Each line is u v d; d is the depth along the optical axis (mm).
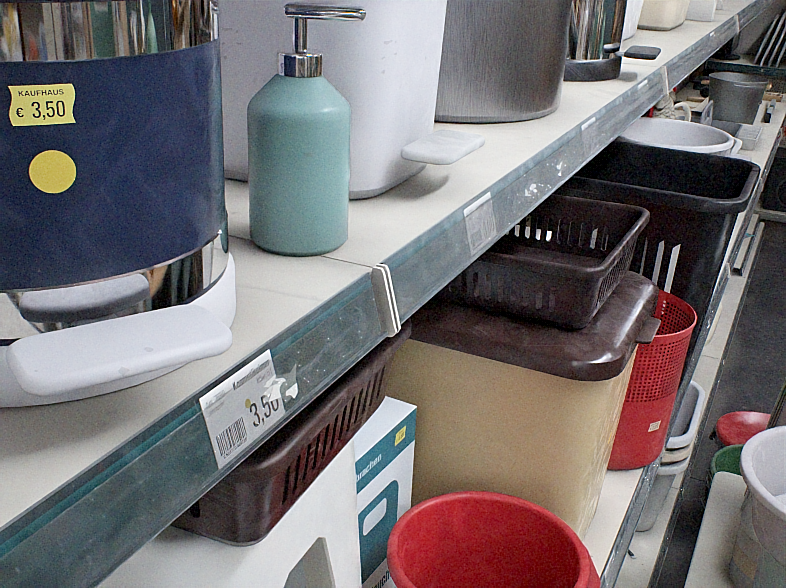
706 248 1618
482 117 977
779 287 4849
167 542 622
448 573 1127
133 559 628
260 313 510
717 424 2971
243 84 701
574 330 1094
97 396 419
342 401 653
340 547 820
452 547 1118
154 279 421
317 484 756
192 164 426
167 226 420
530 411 1116
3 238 378
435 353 1144
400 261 612
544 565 1084
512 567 1118
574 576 1011
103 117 378
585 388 1077
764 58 5191
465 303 1138
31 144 367
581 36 1238
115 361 364
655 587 2417
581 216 1272
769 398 3712
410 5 678
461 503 1103
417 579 1095
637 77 1318
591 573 1015
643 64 1436
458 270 687
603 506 1432
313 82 565
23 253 383
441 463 1214
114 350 372
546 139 933
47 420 398
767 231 5521
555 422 1106
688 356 1745
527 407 1115
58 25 354
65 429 392
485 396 1137
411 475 1144
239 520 597
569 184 1660
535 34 964
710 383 3415
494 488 1192
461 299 1138
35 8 347
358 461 998
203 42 415
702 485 3120
